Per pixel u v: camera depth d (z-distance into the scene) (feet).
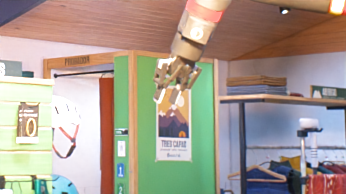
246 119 30.050
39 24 23.861
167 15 25.001
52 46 25.411
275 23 27.540
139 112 22.577
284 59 29.177
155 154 22.824
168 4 24.128
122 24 25.067
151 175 22.646
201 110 24.237
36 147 12.262
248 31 27.855
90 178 25.902
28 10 20.559
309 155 28.164
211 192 24.180
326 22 28.170
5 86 12.002
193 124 23.953
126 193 22.307
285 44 29.204
